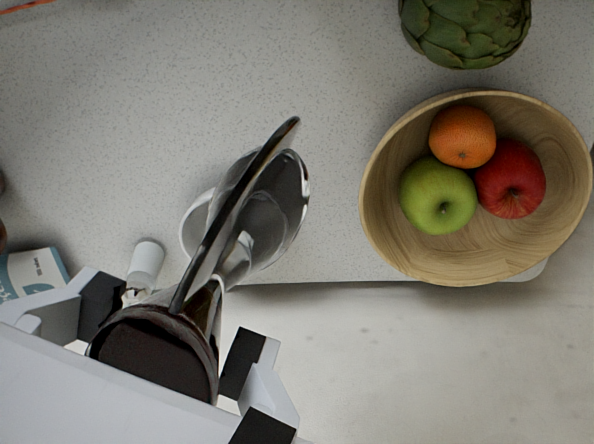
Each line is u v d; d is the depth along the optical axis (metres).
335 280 0.626
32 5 0.287
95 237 0.516
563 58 0.405
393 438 0.536
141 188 0.476
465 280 0.556
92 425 0.098
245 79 0.400
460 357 0.605
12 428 0.087
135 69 0.370
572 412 0.575
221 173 0.480
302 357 0.584
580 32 0.382
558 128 0.425
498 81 0.426
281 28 0.365
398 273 0.628
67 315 0.133
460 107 0.409
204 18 0.345
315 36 0.375
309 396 0.555
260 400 0.146
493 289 0.678
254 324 0.606
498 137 0.470
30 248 0.507
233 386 0.156
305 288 0.647
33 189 0.445
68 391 0.100
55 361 0.103
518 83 0.428
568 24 0.376
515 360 0.611
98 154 0.432
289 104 0.428
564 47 0.396
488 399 0.574
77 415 0.098
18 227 0.479
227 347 0.583
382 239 0.509
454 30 0.301
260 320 0.610
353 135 0.464
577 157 0.441
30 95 0.361
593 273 0.723
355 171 0.500
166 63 0.372
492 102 0.423
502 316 0.650
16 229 0.481
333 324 0.616
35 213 0.470
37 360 0.101
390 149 0.457
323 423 0.538
